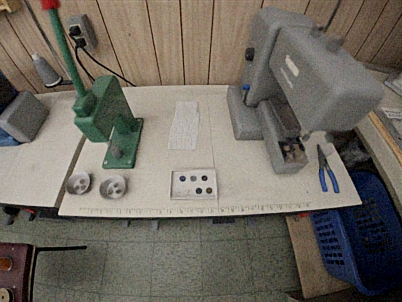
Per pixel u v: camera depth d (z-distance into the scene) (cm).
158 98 60.7
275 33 30.9
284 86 29.5
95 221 105.5
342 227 61.4
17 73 57.4
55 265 88.9
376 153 35.1
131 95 61.8
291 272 89.7
